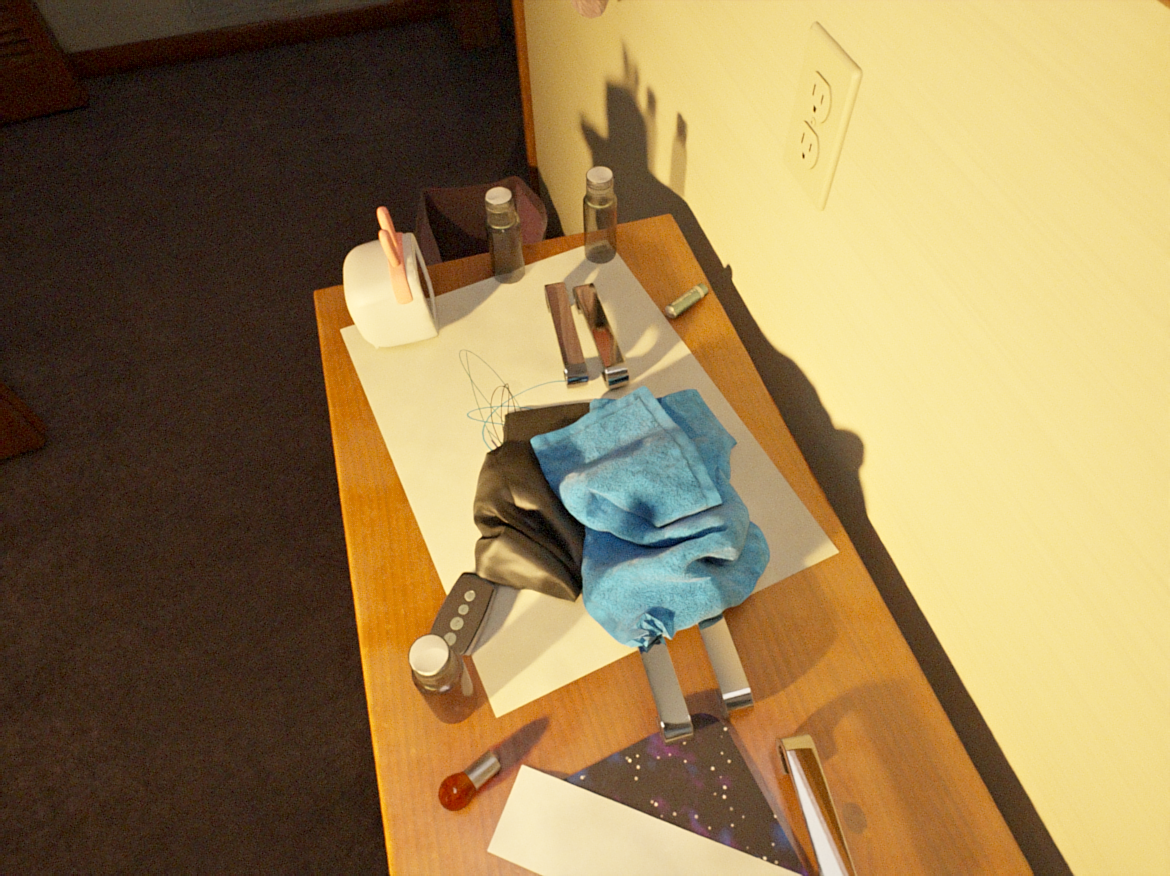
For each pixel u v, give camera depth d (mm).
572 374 710
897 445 583
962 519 526
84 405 1782
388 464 687
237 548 1564
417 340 748
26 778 1324
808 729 550
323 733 1354
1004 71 395
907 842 508
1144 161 333
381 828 1266
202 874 1235
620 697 566
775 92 630
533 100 1651
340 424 713
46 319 1942
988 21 397
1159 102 320
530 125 1712
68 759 1340
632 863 503
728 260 816
